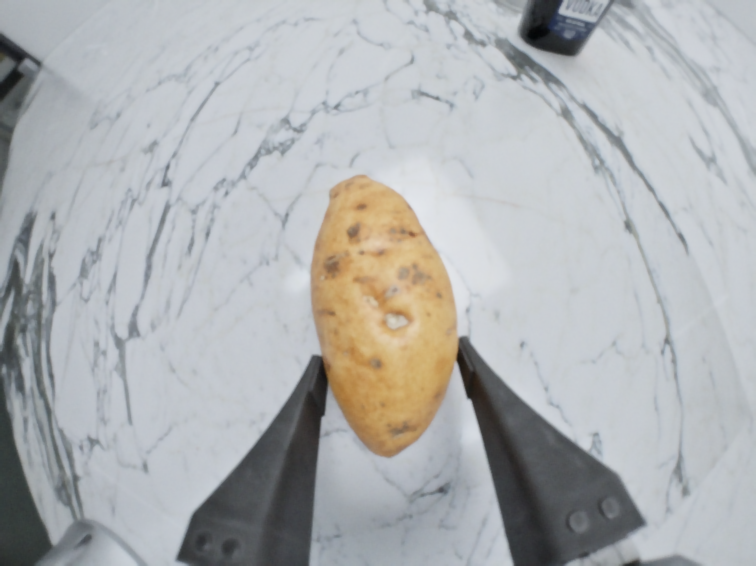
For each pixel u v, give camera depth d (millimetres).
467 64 146
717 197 121
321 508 112
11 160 196
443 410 117
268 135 144
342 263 83
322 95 147
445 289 85
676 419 101
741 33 155
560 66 145
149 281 136
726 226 116
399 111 141
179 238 138
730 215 117
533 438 51
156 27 199
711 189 122
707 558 77
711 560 76
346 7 166
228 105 152
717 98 136
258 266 132
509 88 141
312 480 67
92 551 90
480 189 131
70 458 120
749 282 108
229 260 134
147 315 133
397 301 77
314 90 148
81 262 145
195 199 141
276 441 63
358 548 106
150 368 128
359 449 116
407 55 150
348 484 114
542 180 130
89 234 148
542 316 120
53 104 203
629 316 116
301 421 72
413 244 84
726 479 87
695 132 131
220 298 131
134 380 127
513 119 137
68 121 185
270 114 147
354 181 99
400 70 147
